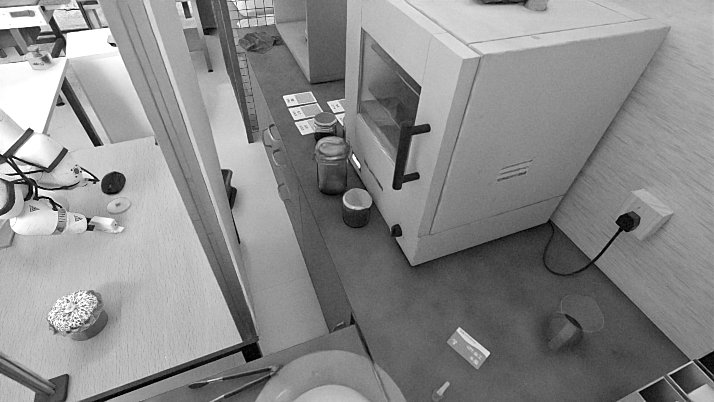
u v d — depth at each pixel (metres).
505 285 0.977
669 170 0.806
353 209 1.033
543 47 0.618
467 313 0.916
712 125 0.716
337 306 1.282
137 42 0.403
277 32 2.095
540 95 0.700
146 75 0.429
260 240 2.104
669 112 0.780
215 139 2.751
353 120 1.133
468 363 0.830
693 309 0.827
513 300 0.946
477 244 1.042
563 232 1.117
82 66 2.176
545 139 0.808
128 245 1.121
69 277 1.037
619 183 0.919
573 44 0.639
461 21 0.680
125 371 0.868
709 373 0.526
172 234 1.157
